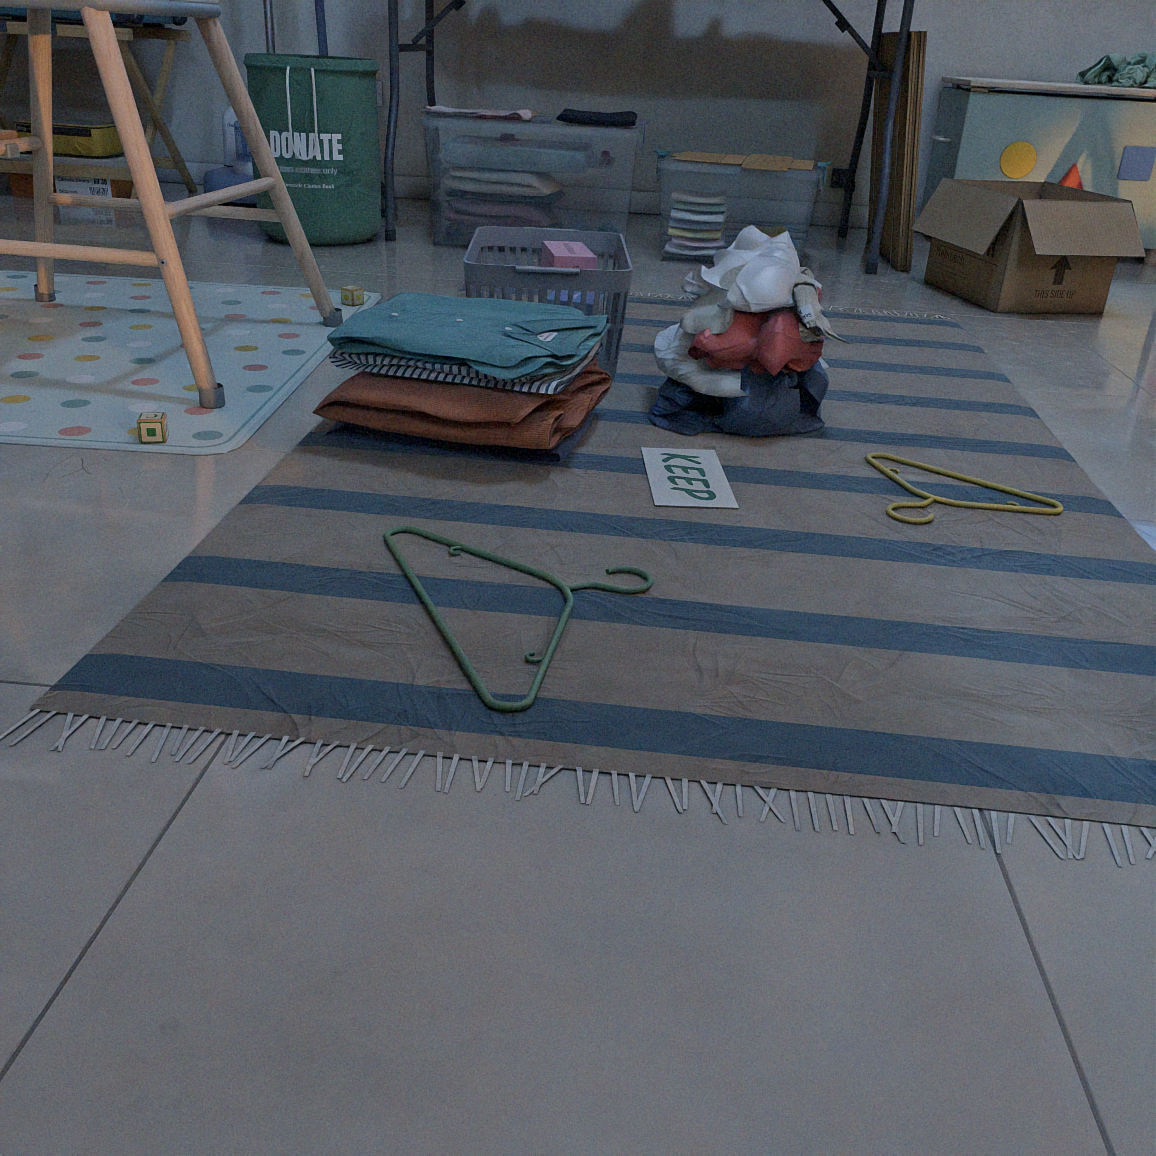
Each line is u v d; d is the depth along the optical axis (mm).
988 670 1035
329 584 1125
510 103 3570
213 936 693
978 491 1462
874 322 2349
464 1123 583
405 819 804
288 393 1700
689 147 3581
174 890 727
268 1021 636
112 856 753
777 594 1156
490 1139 576
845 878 772
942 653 1059
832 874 775
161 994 650
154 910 710
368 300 2301
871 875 776
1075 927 740
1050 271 2505
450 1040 631
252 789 827
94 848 760
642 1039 638
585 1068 618
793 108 3504
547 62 3508
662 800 840
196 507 1294
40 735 874
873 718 950
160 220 1553
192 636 1015
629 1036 640
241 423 1563
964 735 933
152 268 2488
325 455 1457
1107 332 2402
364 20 3500
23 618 1039
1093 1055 645
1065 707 984
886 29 3384
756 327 1578
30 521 1235
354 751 876
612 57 3485
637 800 839
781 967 694
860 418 1727
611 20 3439
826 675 1011
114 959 672
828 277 2816
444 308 1600
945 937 725
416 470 1425
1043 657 1064
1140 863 803
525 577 1161
